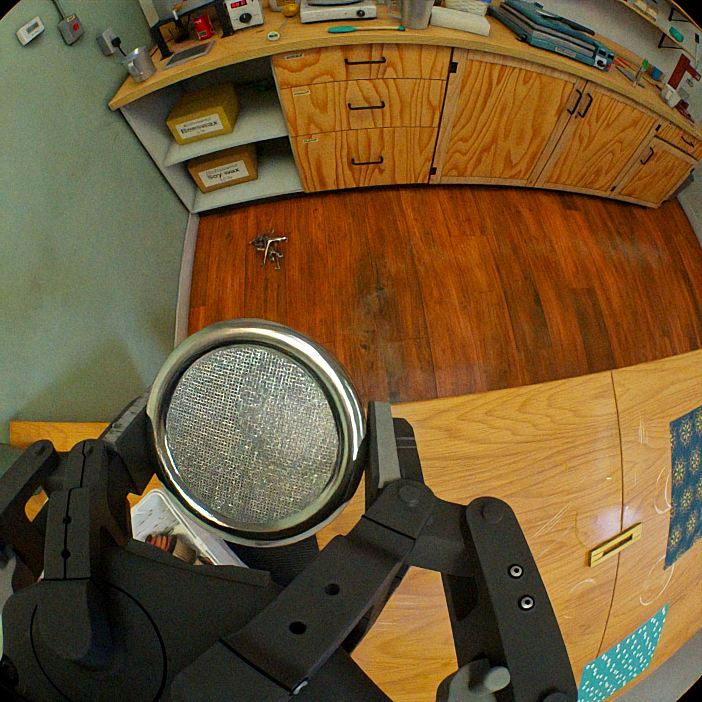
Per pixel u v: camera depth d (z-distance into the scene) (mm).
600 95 742
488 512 62
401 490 69
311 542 363
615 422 375
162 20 588
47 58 309
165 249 1251
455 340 1341
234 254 1502
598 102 783
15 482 51
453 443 388
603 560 315
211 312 1433
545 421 385
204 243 1532
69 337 684
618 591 298
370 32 664
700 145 687
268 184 1458
